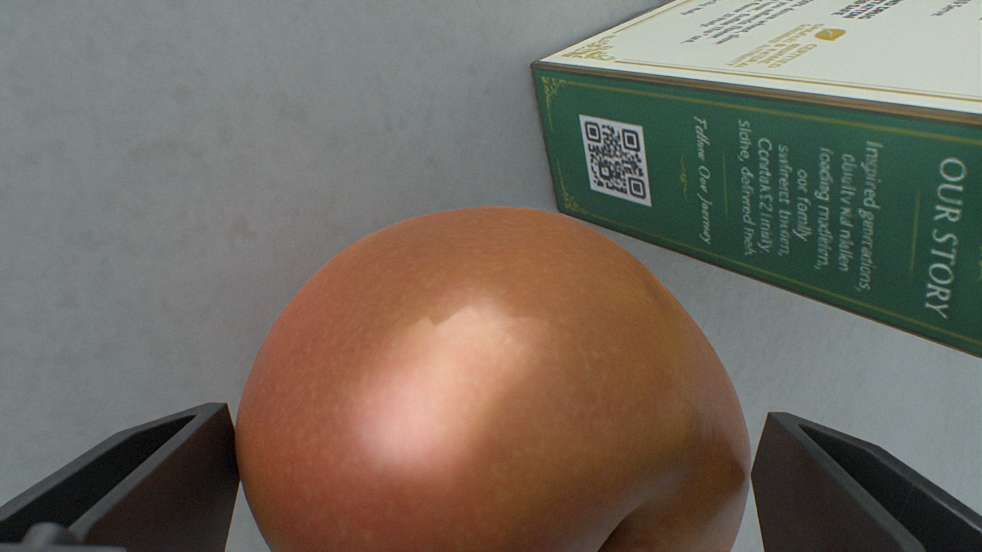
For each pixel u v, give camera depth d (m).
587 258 0.105
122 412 0.129
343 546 0.092
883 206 0.107
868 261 0.114
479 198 0.162
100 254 0.119
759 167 0.122
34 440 0.121
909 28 0.124
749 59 0.128
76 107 0.110
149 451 0.105
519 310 0.094
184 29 0.116
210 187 0.126
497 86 0.156
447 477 0.087
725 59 0.131
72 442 0.125
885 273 0.112
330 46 0.131
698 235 0.142
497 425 0.088
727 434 0.115
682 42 0.146
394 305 0.097
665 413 0.098
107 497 0.083
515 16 0.153
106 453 0.099
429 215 0.119
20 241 0.111
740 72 0.124
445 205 0.157
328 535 0.093
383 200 0.147
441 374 0.090
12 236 0.110
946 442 0.420
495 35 0.151
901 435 0.370
